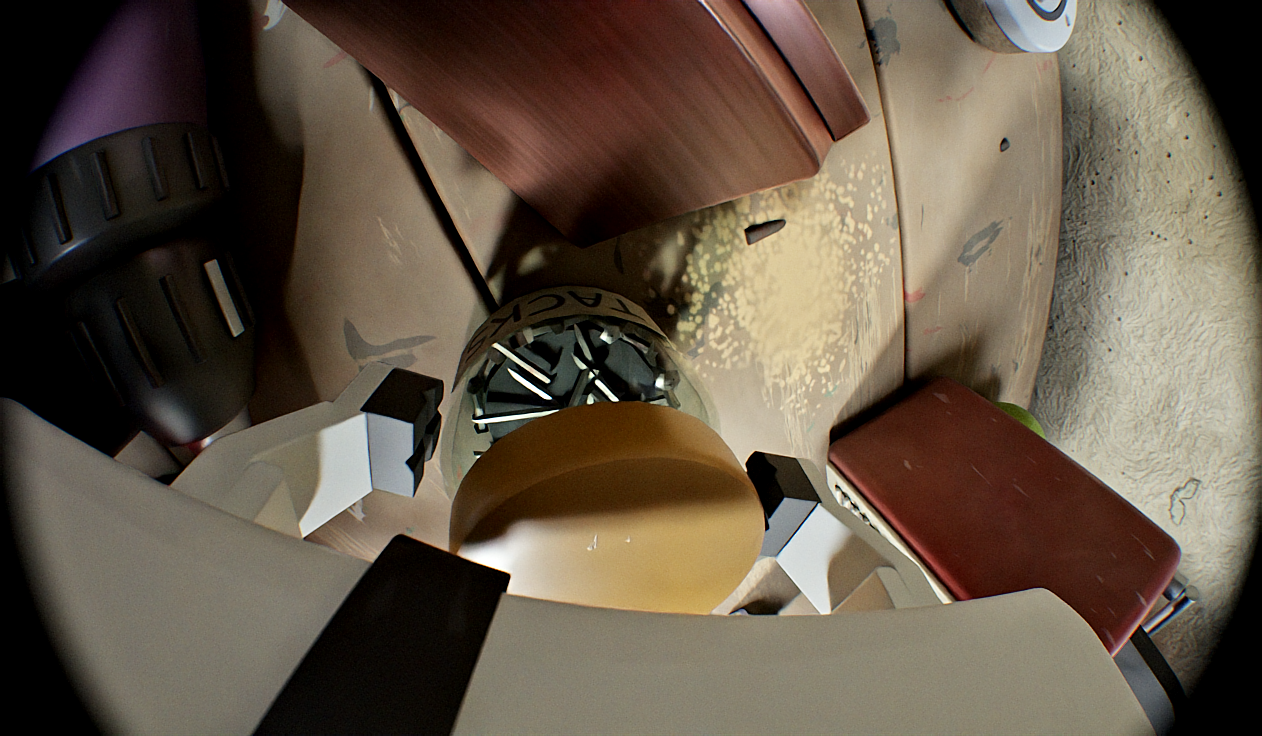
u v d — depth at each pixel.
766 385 0.153
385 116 0.083
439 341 0.115
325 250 0.093
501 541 0.056
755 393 0.154
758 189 0.058
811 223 0.126
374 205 0.092
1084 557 0.082
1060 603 0.052
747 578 0.218
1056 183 0.147
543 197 0.093
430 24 0.053
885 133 0.117
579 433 0.059
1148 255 0.119
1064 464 0.108
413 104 0.079
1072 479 0.102
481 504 0.055
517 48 0.052
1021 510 0.106
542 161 0.080
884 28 0.098
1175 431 0.125
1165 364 0.125
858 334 0.154
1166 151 0.087
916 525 0.124
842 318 0.148
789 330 0.144
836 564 0.072
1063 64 0.116
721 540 0.069
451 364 0.119
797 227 0.125
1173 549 0.063
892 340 0.161
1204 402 0.103
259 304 0.093
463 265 0.107
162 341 0.053
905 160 0.123
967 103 0.116
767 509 0.079
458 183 0.096
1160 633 0.133
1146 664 0.054
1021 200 0.146
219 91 0.063
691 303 0.130
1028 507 0.105
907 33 0.100
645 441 0.058
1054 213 0.156
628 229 0.088
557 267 0.114
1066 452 0.218
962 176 0.132
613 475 0.055
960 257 0.151
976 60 0.108
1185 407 0.116
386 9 0.052
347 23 0.058
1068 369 0.200
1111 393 0.169
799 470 0.085
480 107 0.071
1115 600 0.067
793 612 0.262
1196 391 0.108
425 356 0.115
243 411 0.081
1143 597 0.062
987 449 0.130
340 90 0.076
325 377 0.109
